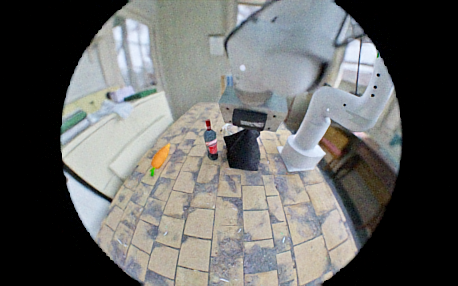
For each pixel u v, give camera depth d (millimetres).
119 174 243
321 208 167
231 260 105
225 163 309
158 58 1009
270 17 67
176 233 137
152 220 147
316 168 281
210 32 885
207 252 116
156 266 68
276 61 61
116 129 256
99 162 173
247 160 275
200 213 182
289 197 211
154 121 505
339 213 138
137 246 86
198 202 203
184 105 1615
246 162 275
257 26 56
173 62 1125
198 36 911
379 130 357
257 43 63
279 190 231
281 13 54
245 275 79
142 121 408
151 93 481
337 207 154
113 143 242
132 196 179
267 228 155
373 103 58
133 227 117
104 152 198
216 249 122
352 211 461
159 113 546
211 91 1460
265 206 197
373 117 67
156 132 496
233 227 161
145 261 67
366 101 70
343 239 80
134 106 345
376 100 52
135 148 343
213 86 1408
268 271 81
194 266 89
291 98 1469
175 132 459
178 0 485
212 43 986
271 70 69
